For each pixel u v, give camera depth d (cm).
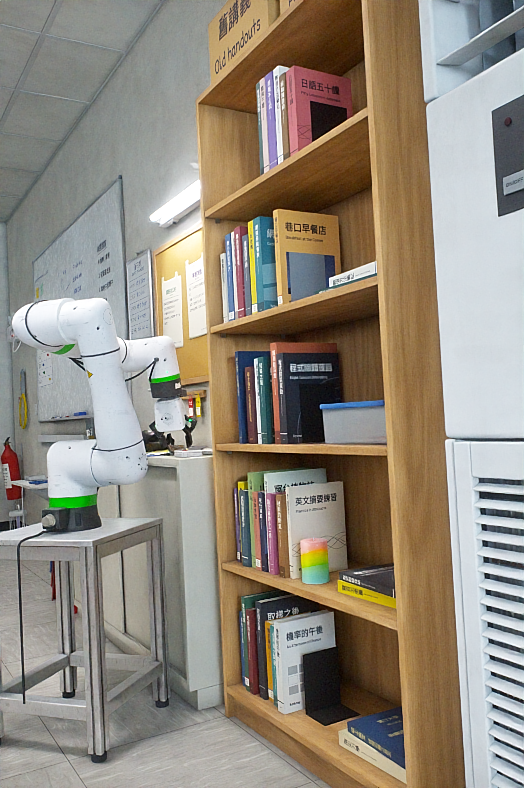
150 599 213.4
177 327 297.4
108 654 220.9
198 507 212.1
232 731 193.4
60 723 204.5
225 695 203.3
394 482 137.2
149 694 222.9
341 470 201.4
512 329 103.8
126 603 261.4
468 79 120.0
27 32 322.0
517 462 103.2
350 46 180.7
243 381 199.6
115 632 266.1
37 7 304.0
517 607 104.8
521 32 110.9
